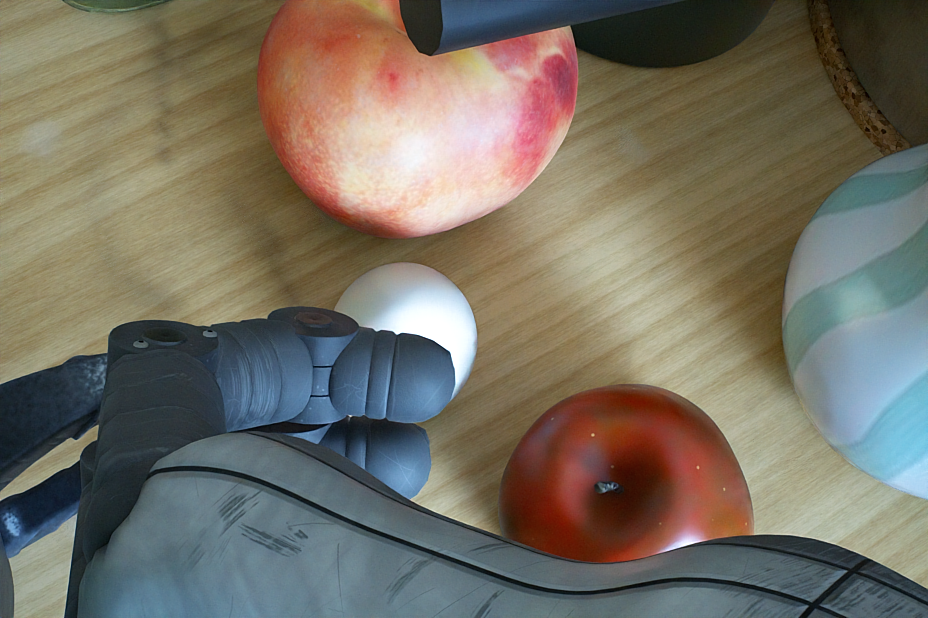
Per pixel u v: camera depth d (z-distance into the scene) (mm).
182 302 408
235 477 174
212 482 174
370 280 367
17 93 426
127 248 412
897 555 414
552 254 434
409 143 362
